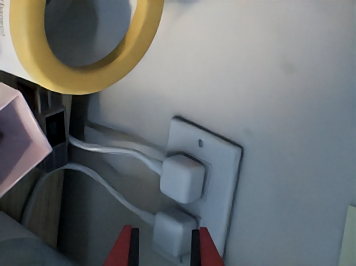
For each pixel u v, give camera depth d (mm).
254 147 670
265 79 653
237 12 662
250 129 670
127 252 221
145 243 777
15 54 581
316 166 632
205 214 707
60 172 816
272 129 655
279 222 665
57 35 666
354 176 610
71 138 767
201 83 699
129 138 770
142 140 758
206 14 684
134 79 754
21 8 557
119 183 789
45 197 814
